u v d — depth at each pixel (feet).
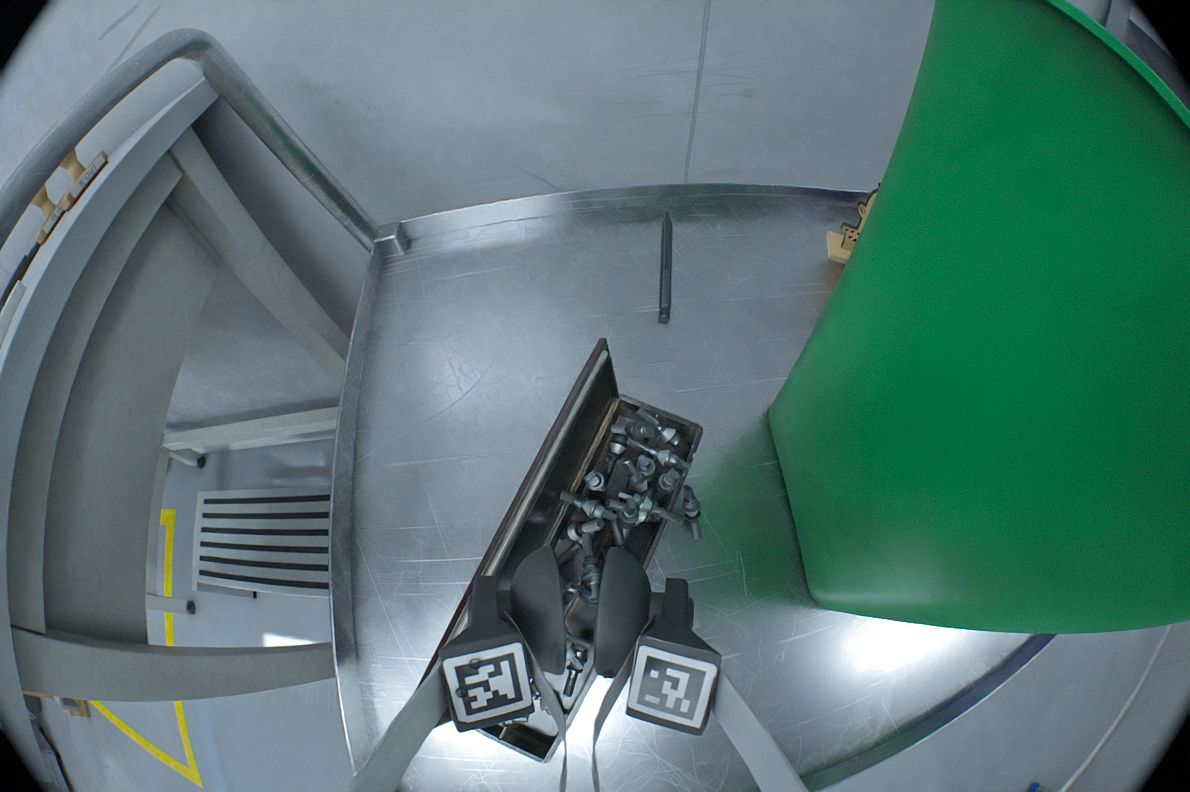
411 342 1.053
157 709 1.668
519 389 0.981
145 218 0.596
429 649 0.730
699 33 0.886
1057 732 1.176
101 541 0.479
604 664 0.316
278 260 1.262
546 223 1.226
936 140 0.258
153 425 0.750
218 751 1.647
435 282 1.141
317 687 2.088
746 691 0.673
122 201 0.442
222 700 1.905
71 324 0.390
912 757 1.640
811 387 0.671
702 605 0.760
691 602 0.357
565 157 1.290
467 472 0.897
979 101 0.182
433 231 1.220
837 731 0.603
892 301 0.411
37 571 0.206
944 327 0.329
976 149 0.213
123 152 0.437
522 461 0.905
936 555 0.359
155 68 0.300
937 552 0.358
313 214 1.271
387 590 0.783
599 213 1.238
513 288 1.115
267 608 2.322
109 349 0.584
